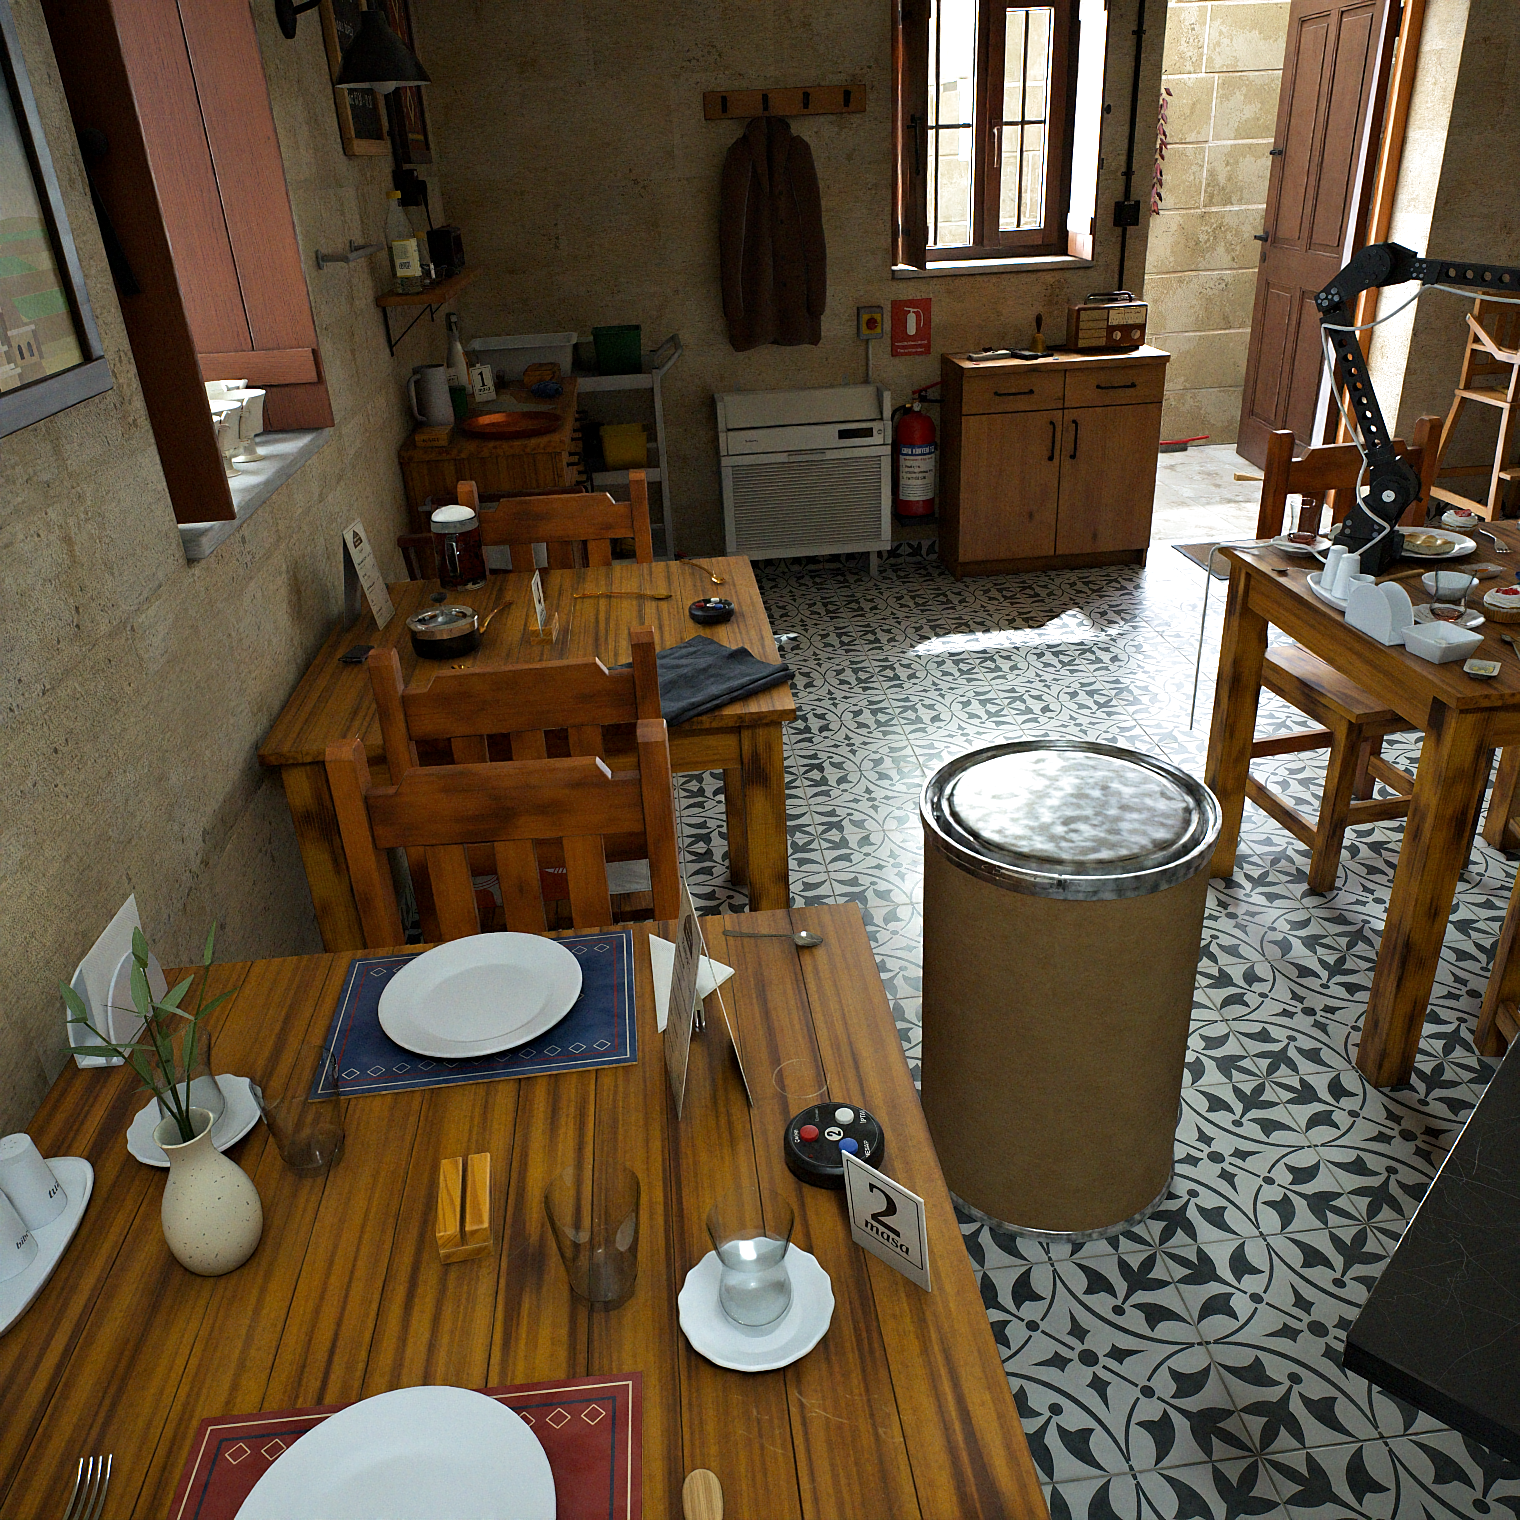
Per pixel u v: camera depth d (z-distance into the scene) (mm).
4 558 1194
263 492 1942
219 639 1754
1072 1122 1771
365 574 2239
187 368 1615
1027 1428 1606
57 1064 1212
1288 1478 1530
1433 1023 2285
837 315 4530
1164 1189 1938
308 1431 821
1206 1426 1597
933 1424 809
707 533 4836
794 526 4653
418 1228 980
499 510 2556
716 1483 775
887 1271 921
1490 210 4608
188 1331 902
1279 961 2476
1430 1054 2210
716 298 4461
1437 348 4816
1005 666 3927
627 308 4444
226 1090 1119
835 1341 869
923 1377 840
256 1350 885
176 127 2070
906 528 4912
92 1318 916
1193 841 1671
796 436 4497
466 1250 944
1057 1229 1866
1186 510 5454
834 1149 1001
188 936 1555
